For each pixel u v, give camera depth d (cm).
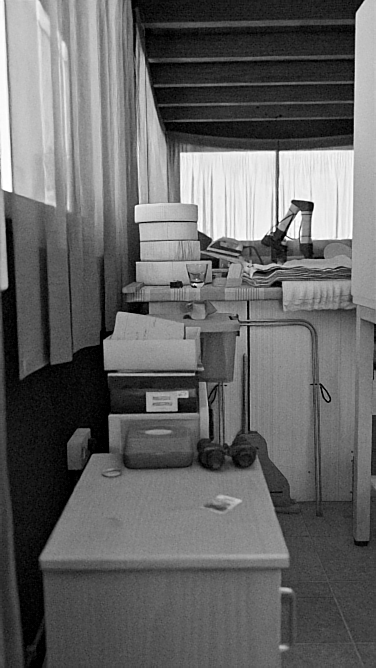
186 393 152.3
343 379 246.3
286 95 606.4
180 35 463.6
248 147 731.7
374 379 252.0
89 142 170.0
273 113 678.4
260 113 678.5
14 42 114.4
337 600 180.5
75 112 154.8
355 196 201.0
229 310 243.4
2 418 79.4
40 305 129.5
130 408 152.8
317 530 226.1
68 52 149.6
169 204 261.1
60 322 134.1
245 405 240.6
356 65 197.4
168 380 151.5
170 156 734.5
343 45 463.4
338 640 161.9
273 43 463.7
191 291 235.7
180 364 151.5
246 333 244.4
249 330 244.8
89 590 95.5
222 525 104.0
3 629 82.3
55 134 130.7
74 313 154.3
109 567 93.9
